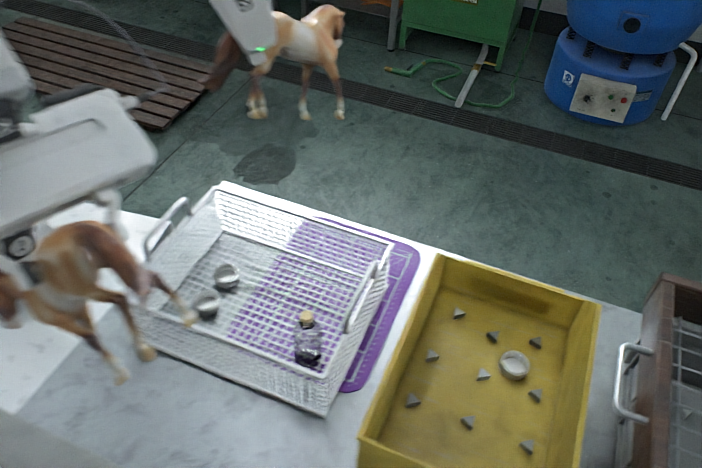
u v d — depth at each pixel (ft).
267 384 2.603
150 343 2.707
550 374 2.675
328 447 2.411
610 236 7.288
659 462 1.811
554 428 2.411
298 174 7.909
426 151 8.365
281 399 2.538
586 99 8.516
